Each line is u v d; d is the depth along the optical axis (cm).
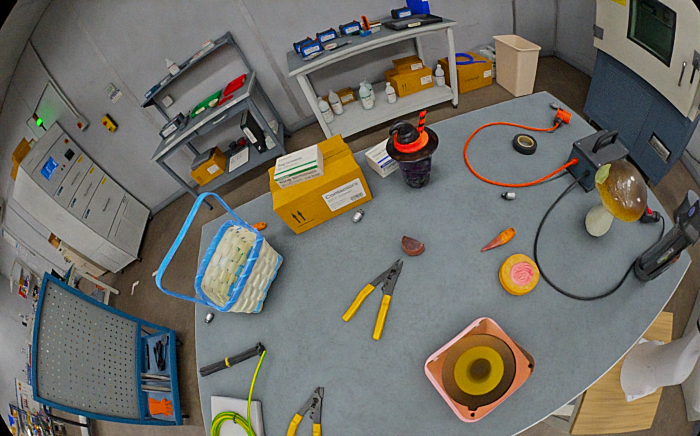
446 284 41.6
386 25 136.0
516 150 51.8
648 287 23.6
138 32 101.3
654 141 68.7
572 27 143.0
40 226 162.9
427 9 137.4
